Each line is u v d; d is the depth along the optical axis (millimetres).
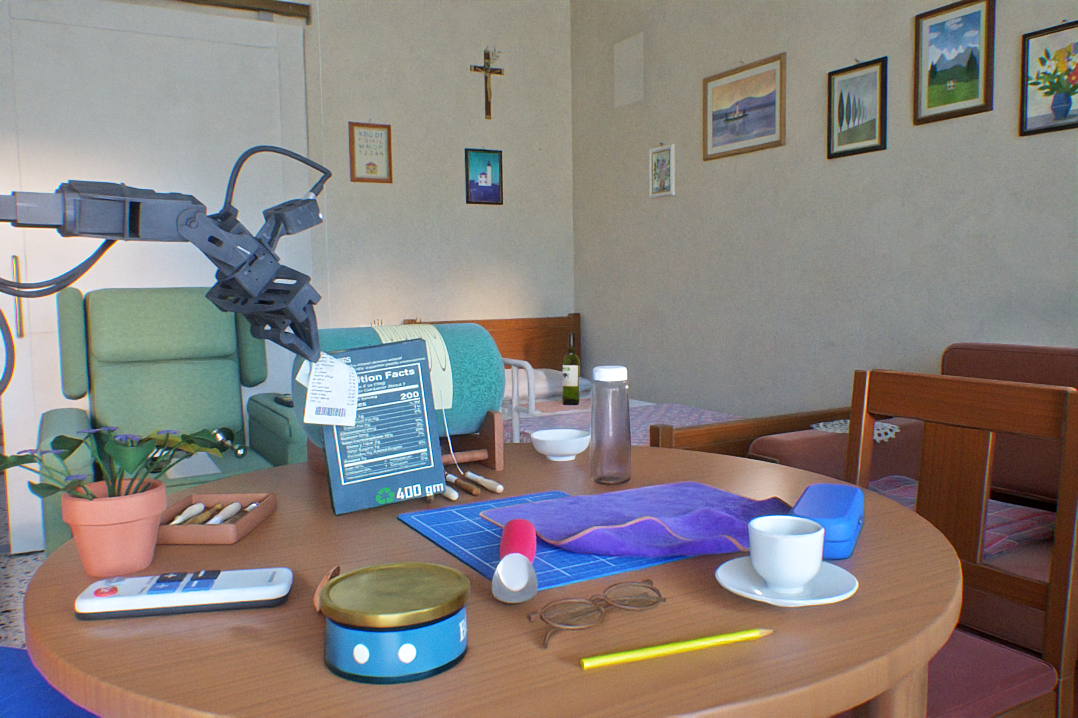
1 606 2790
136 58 3429
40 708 744
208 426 3034
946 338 2674
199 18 3528
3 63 3206
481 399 1241
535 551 858
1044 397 1264
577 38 4422
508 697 561
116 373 2918
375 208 4020
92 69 3355
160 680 593
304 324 926
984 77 2507
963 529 1366
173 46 3492
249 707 553
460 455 1236
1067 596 1212
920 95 2697
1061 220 2351
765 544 704
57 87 3301
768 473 1196
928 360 2734
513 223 4381
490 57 4238
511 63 4321
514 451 1382
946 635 696
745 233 3426
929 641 662
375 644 580
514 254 4395
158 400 2967
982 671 1186
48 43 3278
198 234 807
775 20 3225
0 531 3664
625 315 4180
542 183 4450
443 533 926
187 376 3023
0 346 3256
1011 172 2466
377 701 558
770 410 3357
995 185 2509
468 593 623
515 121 4351
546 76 4423
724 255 3540
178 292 3037
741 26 3383
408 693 569
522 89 4360
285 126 3724
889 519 959
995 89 2494
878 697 871
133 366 2956
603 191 4289
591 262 4419
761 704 553
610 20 4158
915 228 2750
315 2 3827
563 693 565
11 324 3269
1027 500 2298
